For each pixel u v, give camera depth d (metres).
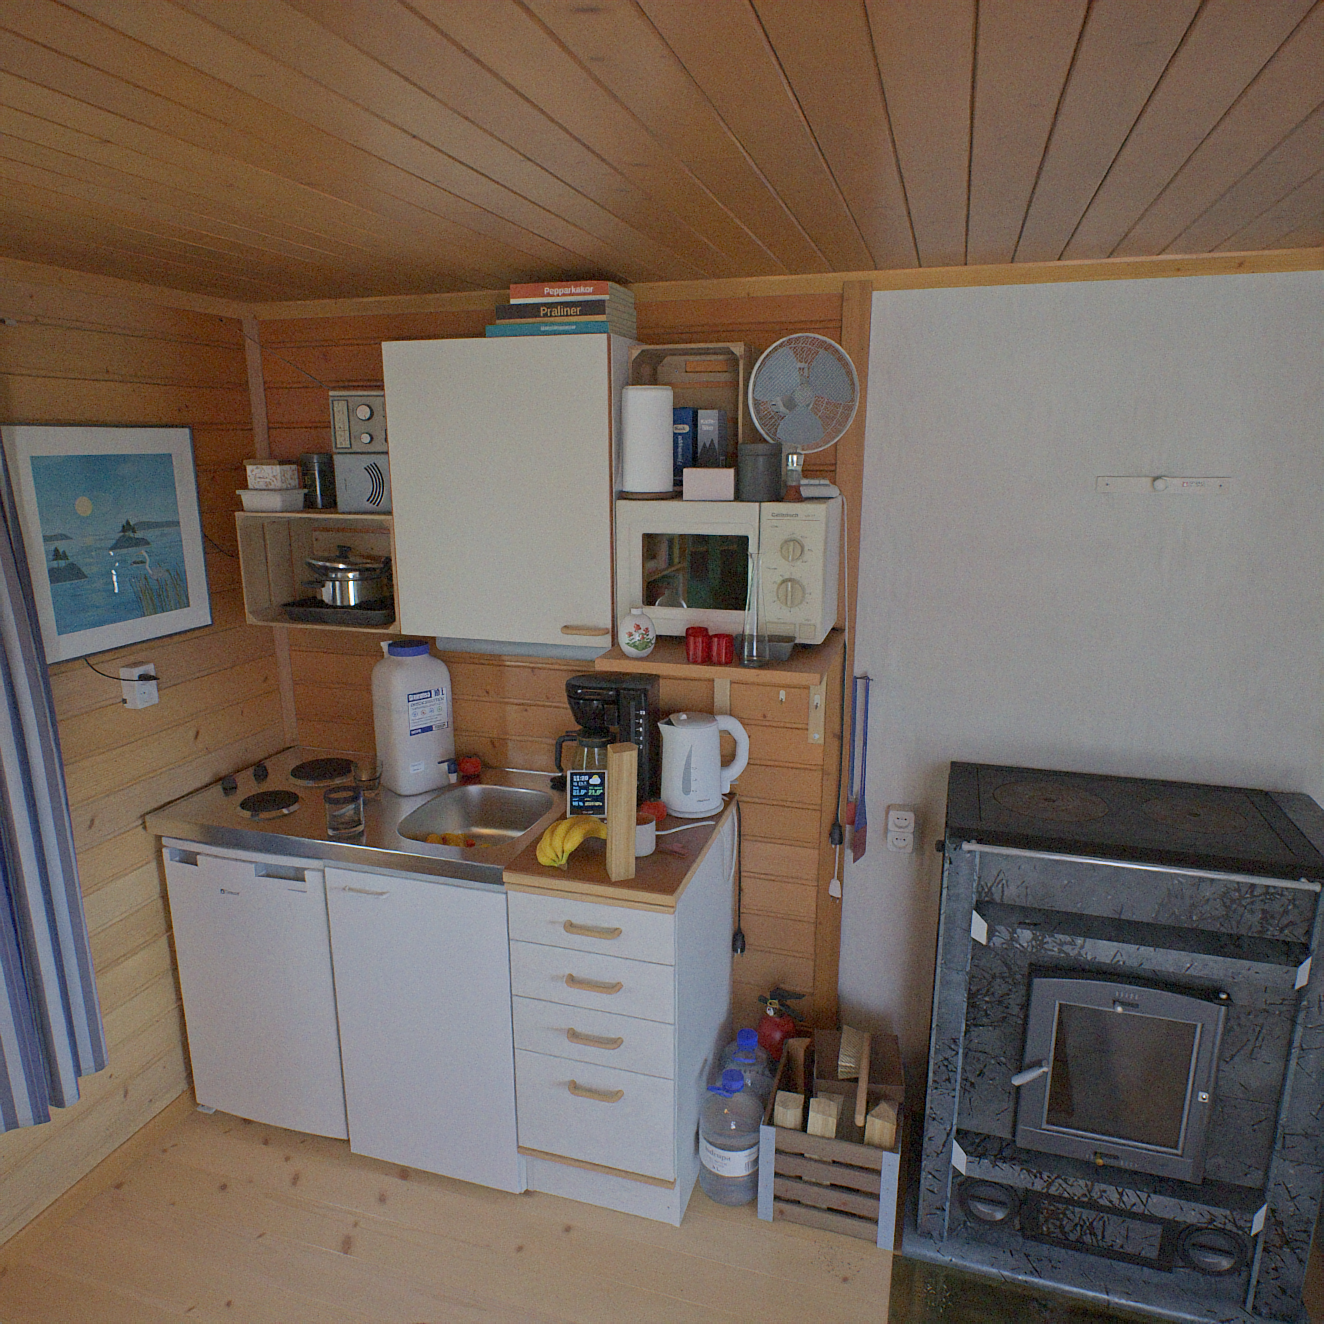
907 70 0.967
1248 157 1.270
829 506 2.035
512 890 2.100
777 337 2.249
